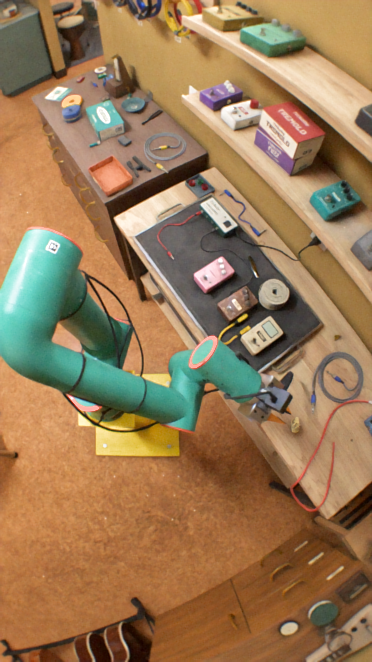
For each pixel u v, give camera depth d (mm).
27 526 1566
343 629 770
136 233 1269
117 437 1752
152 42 1155
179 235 1230
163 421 736
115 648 1063
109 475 1695
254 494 1676
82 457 1720
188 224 1246
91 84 1538
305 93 553
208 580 1505
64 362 573
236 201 1315
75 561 1515
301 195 810
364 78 575
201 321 1127
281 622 816
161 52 1158
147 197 1412
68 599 1421
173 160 1343
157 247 1212
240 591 1206
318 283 1226
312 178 831
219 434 1783
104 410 928
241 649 776
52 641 1286
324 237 773
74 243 585
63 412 1797
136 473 1704
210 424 1799
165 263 1192
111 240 1694
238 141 866
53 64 2611
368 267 733
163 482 1692
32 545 1527
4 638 1240
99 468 1705
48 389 1835
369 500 1445
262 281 1178
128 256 1559
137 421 1393
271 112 745
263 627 827
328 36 566
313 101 551
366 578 850
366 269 748
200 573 1520
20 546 1518
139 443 1745
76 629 1343
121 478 1692
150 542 1577
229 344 1104
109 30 1360
